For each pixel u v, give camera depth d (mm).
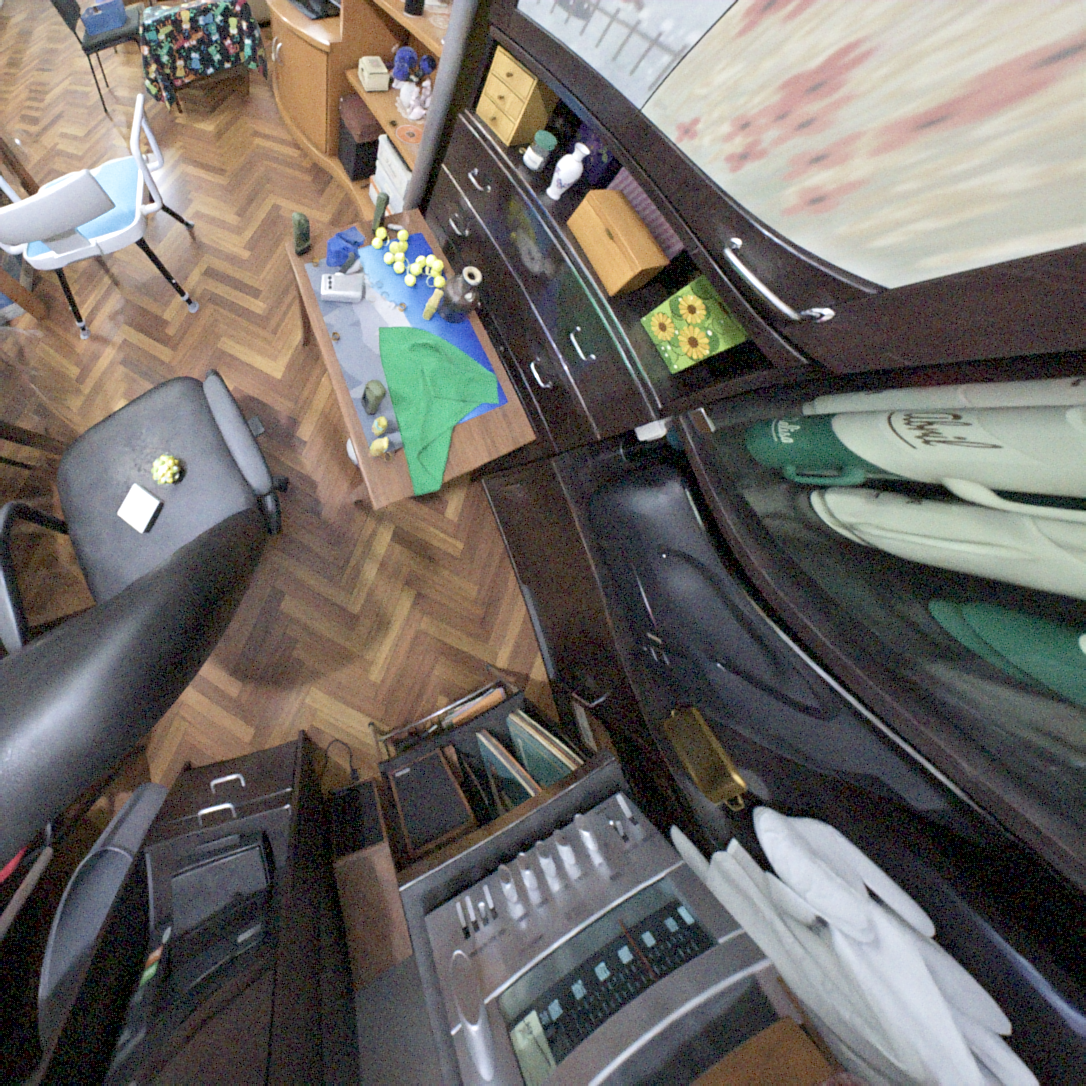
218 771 856
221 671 1052
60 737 160
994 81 222
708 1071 328
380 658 1059
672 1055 334
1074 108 214
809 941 460
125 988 524
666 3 307
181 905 557
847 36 244
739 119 284
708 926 368
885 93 238
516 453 955
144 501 760
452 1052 400
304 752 891
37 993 765
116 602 255
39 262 1075
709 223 326
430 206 1050
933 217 236
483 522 1201
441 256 926
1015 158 222
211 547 321
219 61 1799
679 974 352
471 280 736
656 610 514
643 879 395
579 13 386
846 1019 428
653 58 328
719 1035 340
